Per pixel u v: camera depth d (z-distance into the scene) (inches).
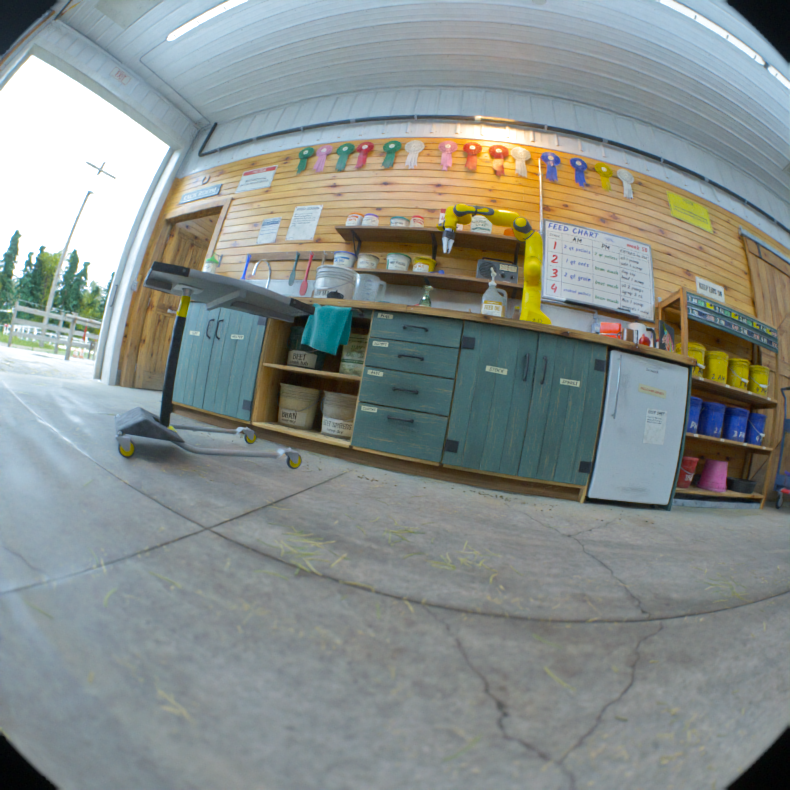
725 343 73.18
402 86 102.26
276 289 108.67
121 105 74.95
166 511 29.18
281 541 30.50
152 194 125.04
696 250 76.13
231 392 83.54
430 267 90.75
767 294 64.55
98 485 28.21
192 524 28.48
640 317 81.44
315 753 8.16
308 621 18.96
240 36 66.68
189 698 9.11
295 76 96.94
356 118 103.33
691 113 57.53
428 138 99.65
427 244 97.83
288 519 36.70
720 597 18.72
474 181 95.30
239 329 84.01
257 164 116.44
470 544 37.83
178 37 56.11
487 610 23.15
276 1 50.75
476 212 76.19
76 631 9.01
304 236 107.62
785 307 61.22
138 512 26.51
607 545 38.68
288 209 110.28
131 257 122.48
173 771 4.28
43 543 13.98
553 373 66.37
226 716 8.93
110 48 42.70
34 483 20.79
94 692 6.03
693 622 16.32
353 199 104.45
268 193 113.46
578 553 36.04
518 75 82.21
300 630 17.75
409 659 16.53
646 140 79.48
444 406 71.24
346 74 96.80
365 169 104.29
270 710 10.29
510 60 75.58
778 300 62.53
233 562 24.11
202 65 78.98
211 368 85.63
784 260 60.04
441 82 96.84
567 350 65.82
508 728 10.30
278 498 43.09
